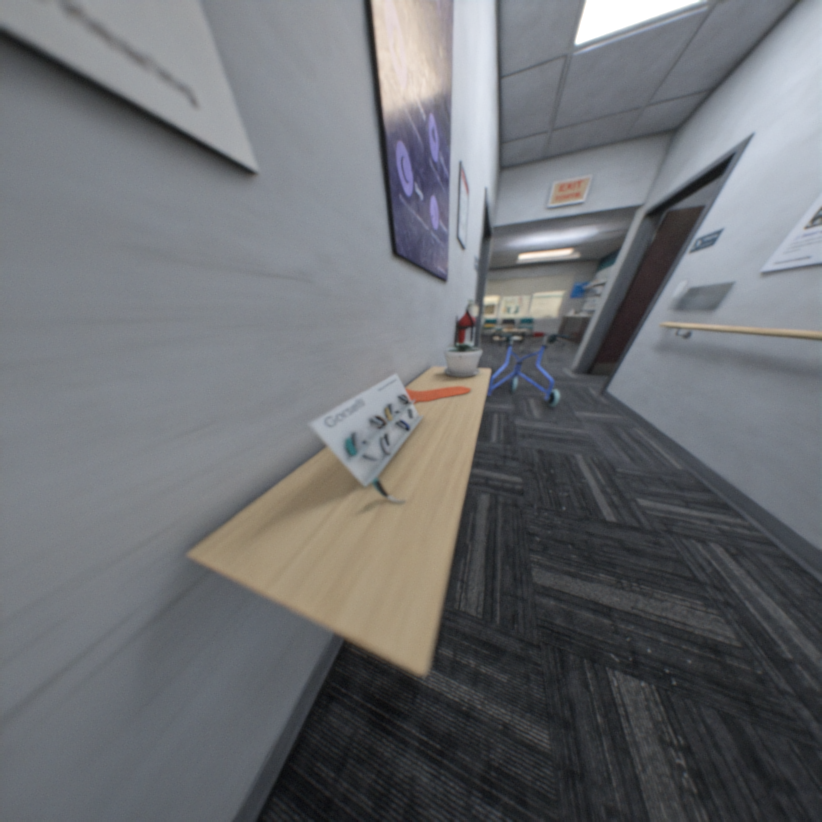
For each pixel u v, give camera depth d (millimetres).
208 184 190
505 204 2246
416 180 526
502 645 552
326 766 410
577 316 5591
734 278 1077
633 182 1921
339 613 164
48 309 133
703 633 562
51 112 124
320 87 272
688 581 670
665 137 1741
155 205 165
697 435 1124
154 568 199
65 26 118
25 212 122
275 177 240
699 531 818
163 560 204
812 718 442
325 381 365
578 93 1401
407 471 311
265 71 216
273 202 243
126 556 181
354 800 380
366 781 396
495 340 6768
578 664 519
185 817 263
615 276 2290
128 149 150
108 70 132
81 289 142
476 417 467
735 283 1068
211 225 197
